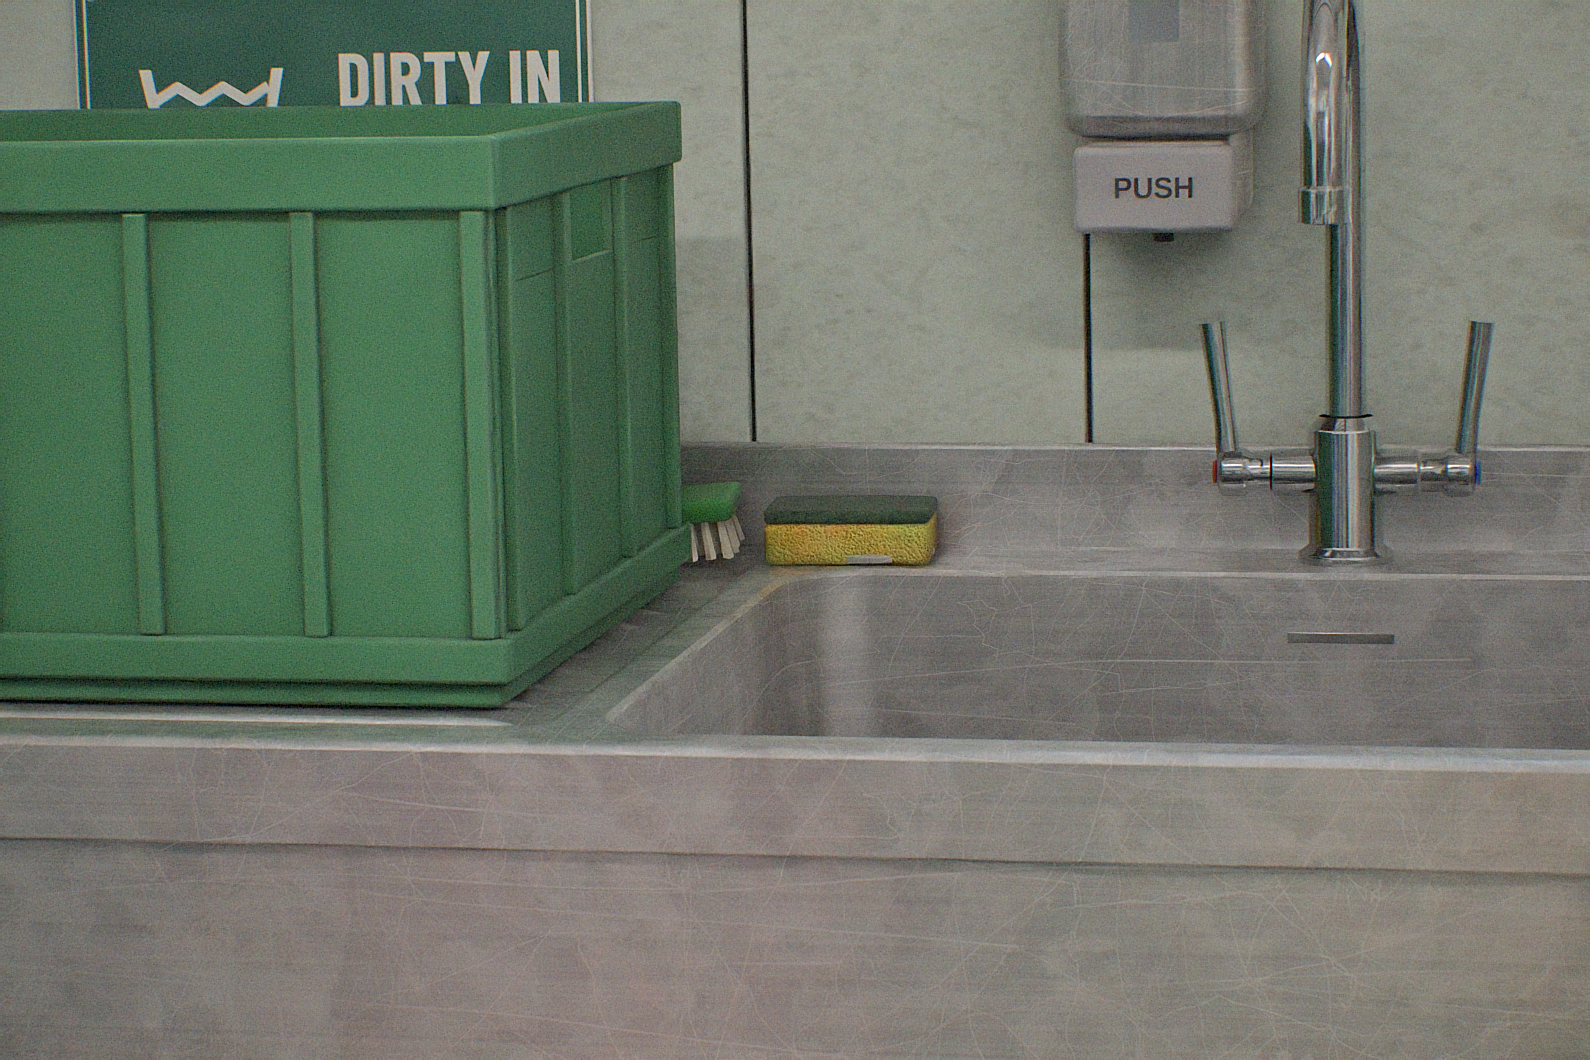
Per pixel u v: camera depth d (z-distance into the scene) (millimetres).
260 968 1860
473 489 1911
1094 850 1769
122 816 1856
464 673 1925
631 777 1806
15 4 2465
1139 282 2355
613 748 1807
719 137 2392
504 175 1906
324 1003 1856
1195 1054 1780
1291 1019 1769
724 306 2405
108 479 1954
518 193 1931
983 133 2361
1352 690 2259
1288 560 2306
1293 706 2266
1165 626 2276
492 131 2285
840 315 2393
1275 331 2344
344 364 1922
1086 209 2253
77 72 2456
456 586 1927
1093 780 1765
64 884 1873
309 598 1935
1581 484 2306
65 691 1972
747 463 2400
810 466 2392
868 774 1784
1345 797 1745
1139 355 2361
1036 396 2377
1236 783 1753
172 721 1927
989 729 2301
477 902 1835
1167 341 2357
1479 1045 1754
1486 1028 1753
